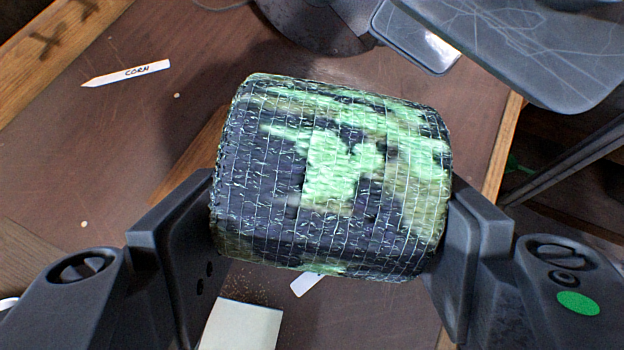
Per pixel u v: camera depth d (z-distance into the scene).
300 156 0.064
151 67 0.463
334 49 0.381
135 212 0.370
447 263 0.069
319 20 0.356
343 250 0.068
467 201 0.064
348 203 0.064
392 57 0.456
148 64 0.466
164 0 0.527
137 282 0.056
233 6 0.507
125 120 0.426
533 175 0.923
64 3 0.436
